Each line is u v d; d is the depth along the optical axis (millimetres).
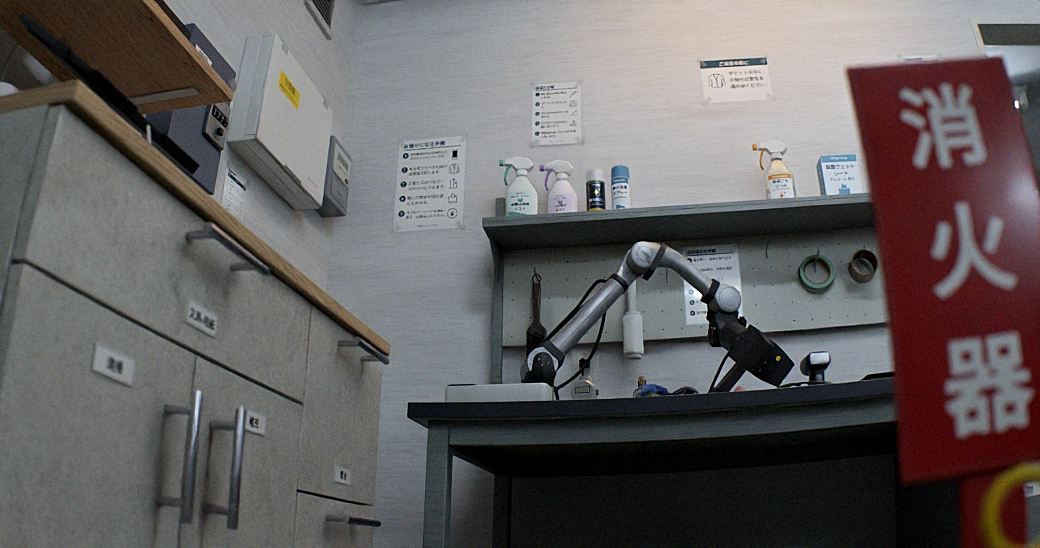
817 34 2395
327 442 1216
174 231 857
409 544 2080
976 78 421
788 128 2297
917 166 415
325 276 2448
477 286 2337
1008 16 2247
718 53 2452
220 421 916
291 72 2090
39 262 636
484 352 2254
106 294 729
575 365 2170
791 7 2456
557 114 2497
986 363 361
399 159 2566
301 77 2152
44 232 645
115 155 757
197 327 886
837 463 1892
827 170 2060
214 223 936
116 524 695
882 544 1771
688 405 1363
